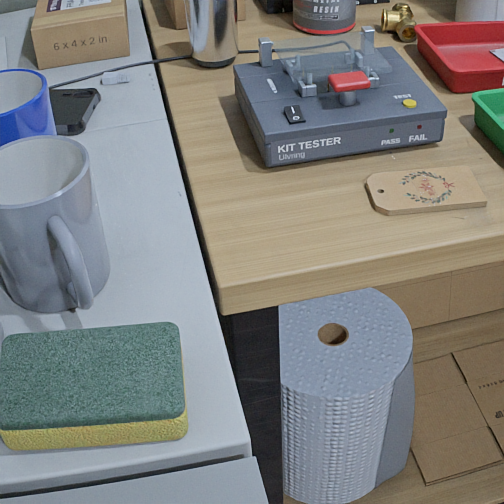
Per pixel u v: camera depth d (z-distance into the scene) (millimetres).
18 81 570
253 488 381
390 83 628
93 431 391
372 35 660
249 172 602
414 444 1181
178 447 404
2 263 464
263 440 695
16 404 389
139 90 719
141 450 403
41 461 398
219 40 718
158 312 485
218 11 695
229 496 378
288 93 620
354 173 595
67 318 484
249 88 629
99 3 778
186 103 693
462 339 1360
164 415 388
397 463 1119
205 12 695
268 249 528
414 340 1365
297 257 520
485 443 1168
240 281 505
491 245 537
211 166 611
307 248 527
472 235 530
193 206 601
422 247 523
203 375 443
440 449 1169
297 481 1080
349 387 922
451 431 1194
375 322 1005
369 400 929
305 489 1087
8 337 427
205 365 449
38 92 567
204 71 743
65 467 394
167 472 410
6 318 486
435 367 1302
